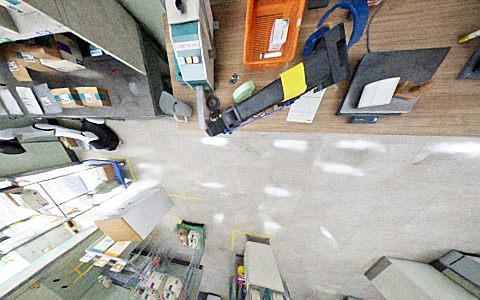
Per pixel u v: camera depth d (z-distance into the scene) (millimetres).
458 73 407
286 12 421
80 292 2426
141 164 1990
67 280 2216
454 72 408
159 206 1946
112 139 1707
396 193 1404
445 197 1322
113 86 700
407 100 427
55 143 1949
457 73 407
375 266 1920
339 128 540
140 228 1554
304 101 521
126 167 2089
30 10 332
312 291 2610
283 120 570
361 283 2192
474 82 409
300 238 2008
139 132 1732
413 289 1516
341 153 1336
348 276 2179
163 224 2621
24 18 350
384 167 1313
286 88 189
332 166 1414
